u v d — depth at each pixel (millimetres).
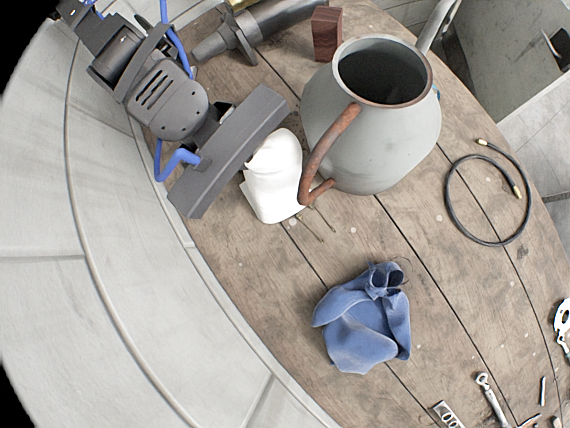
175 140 187
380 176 335
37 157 131
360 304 484
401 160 309
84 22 81
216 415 237
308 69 502
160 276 327
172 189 184
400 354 460
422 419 475
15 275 67
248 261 487
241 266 487
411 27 1267
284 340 482
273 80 501
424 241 490
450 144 497
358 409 477
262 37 453
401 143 287
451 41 1405
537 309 485
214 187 193
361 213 491
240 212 491
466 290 487
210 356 317
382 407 477
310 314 484
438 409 470
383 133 272
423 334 483
